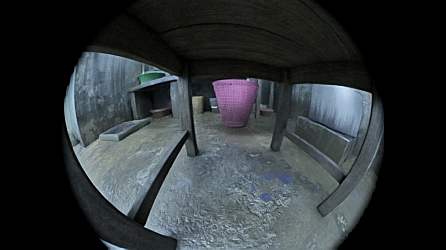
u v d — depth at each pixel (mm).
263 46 172
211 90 1657
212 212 194
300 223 114
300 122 482
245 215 182
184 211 186
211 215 186
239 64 303
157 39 98
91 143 366
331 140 250
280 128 401
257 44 168
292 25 58
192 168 359
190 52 219
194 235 126
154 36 85
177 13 52
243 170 350
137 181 239
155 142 552
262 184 279
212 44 184
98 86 373
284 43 128
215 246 104
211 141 585
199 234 131
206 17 77
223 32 129
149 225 114
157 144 529
